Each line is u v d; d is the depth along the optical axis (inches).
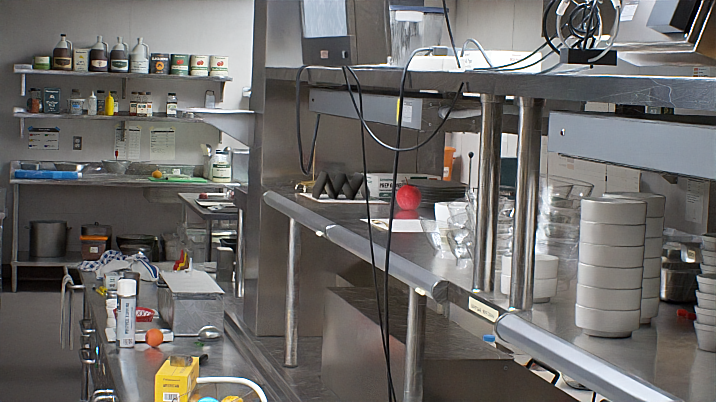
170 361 171.30
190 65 485.43
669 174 79.14
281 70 185.32
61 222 478.48
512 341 94.87
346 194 180.90
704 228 324.15
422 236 142.91
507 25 457.36
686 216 332.79
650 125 80.10
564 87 89.57
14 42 477.43
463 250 132.65
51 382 330.62
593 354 84.29
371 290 172.34
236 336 207.45
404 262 123.14
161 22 487.71
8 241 482.92
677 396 73.67
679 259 311.84
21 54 478.29
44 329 395.74
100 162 486.10
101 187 488.25
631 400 76.18
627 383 77.64
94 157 486.80
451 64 122.93
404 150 112.83
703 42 97.77
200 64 483.62
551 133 94.87
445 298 112.71
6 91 478.30
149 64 488.09
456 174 506.91
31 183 452.85
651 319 97.72
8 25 476.50
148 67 482.44
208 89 493.38
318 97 168.14
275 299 200.83
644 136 80.84
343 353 163.40
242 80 495.74
